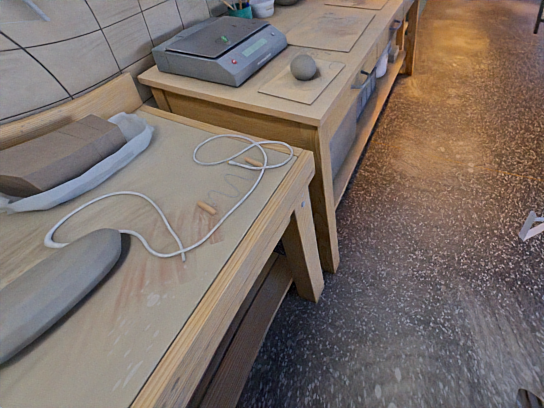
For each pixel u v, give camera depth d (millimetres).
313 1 1631
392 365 1030
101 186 752
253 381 1028
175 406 505
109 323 530
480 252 1333
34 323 523
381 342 1072
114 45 948
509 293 1189
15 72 781
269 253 780
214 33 1053
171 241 624
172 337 499
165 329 507
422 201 1584
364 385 1003
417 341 1073
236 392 897
